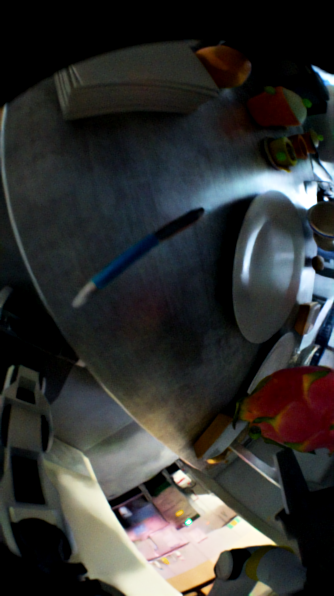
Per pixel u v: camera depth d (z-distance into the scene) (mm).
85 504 597
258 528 509
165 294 157
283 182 208
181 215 135
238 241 168
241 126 117
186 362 210
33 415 331
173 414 236
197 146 108
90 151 66
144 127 74
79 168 69
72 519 387
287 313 343
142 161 92
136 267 130
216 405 315
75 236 92
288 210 223
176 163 108
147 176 101
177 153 103
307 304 418
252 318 257
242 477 879
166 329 173
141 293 142
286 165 164
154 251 134
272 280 267
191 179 124
